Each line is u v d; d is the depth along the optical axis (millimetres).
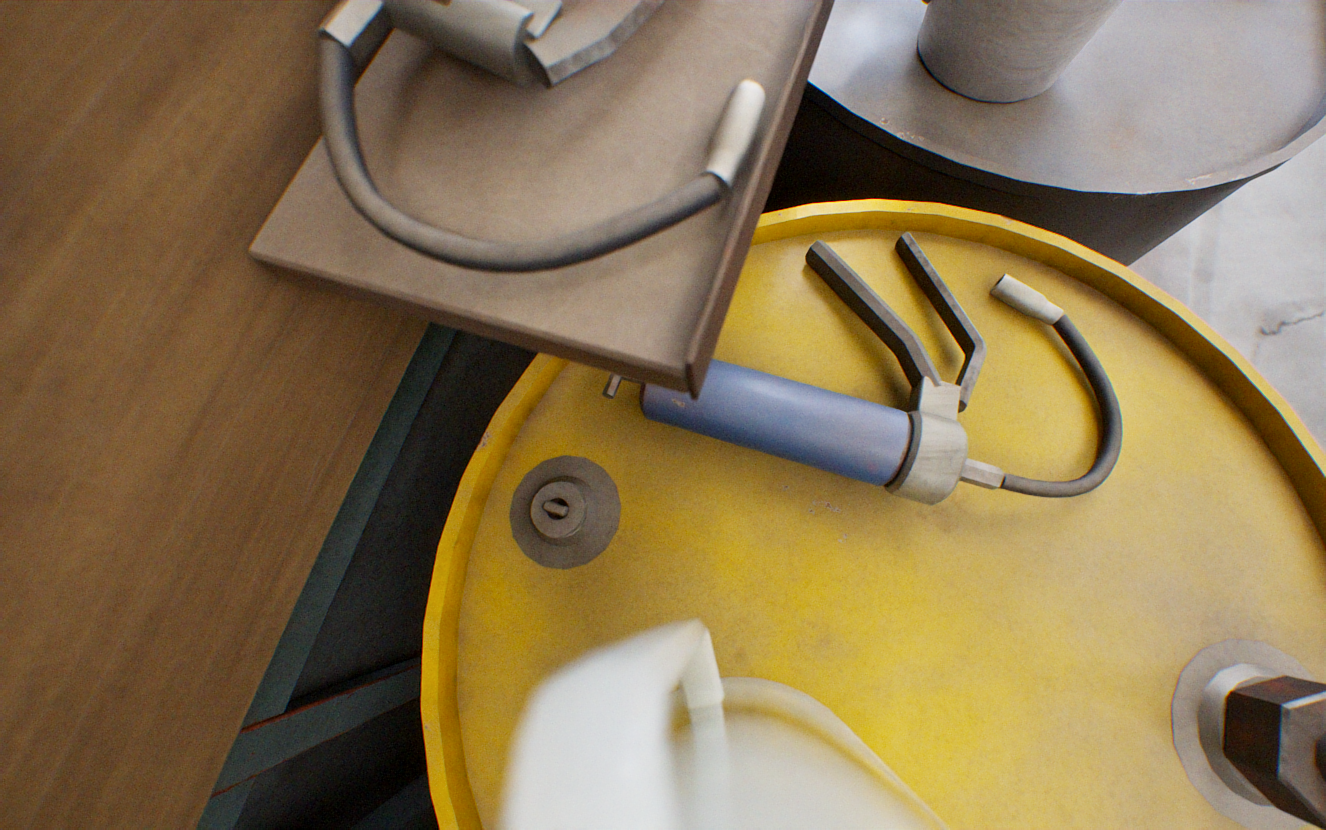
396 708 420
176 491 177
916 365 267
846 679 252
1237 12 363
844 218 311
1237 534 261
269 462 212
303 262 171
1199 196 313
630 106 183
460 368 374
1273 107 337
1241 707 224
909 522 271
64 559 148
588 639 262
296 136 181
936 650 254
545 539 273
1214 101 340
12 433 129
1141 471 273
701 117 180
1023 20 284
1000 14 287
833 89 333
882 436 235
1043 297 286
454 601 264
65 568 149
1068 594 258
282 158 178
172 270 155
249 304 183
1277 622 249
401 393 304
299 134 181
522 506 281
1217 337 275
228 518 200
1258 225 1277
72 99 121
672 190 172
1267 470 270
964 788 236
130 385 153
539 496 270
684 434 289
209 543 195
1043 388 288
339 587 312
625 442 290
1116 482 272
